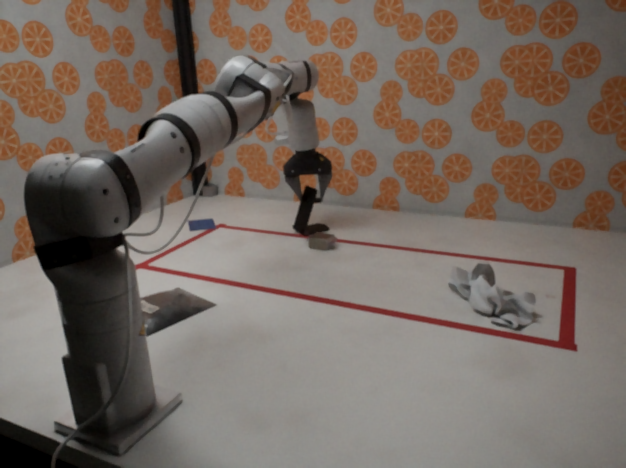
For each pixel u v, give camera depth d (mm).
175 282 1075
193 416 662
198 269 1140
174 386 725
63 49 1273
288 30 1495
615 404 655
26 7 1176
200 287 1046
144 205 594
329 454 589
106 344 588
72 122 1320
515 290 982
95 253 569
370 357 778
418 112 1402
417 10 1324
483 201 1398
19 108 1187
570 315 881
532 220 1357
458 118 1361
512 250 1184
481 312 903
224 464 580
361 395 691
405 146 1447
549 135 1278
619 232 1275
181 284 1064
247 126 826
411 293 986
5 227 1189
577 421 628
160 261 1195
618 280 1009
